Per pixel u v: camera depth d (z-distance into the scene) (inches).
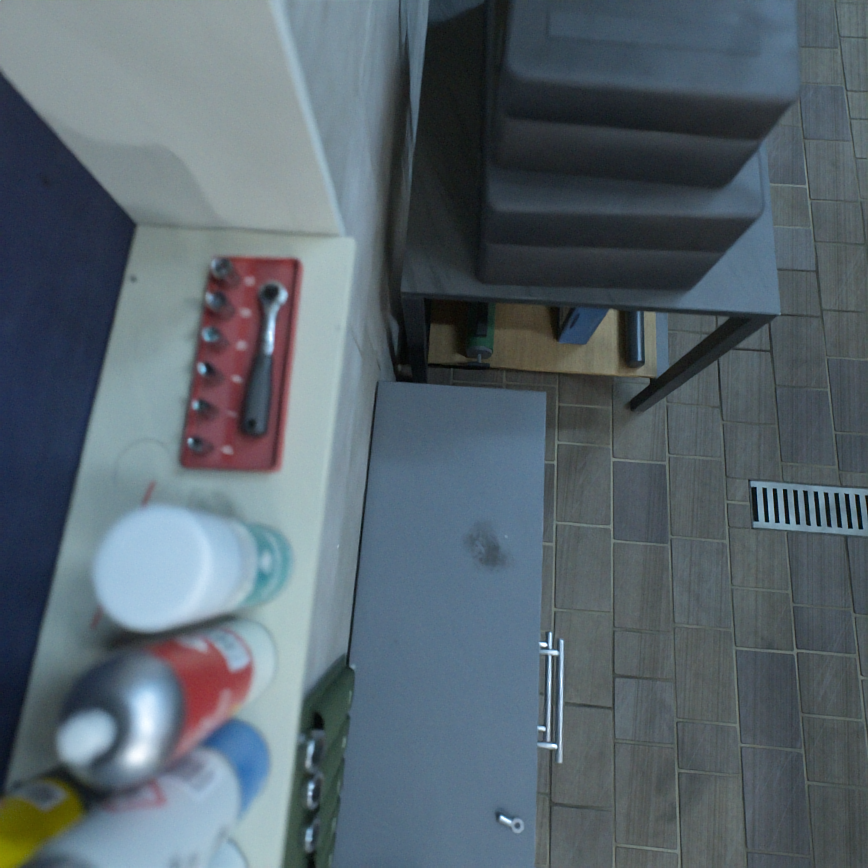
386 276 35.61
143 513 11.15
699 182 22.91
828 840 39.89
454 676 29.76
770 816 40.32
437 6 34.59
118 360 19.14
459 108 32.64
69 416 17.69
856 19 58.04
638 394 46.52
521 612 30.49
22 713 16.53
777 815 40.33
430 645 30.18
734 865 39.62
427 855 27.73
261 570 14.08
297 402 18.61
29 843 12.52
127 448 18.35
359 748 29.00
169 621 10.68
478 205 29.36
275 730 16.13
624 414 48.06
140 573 10.85
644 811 40.61
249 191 18.15
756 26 19.43
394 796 28.41
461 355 43.38
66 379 17.43
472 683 29.66
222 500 17.85
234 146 16.16
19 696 16.36
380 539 31.65
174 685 10.63
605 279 28.45
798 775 40.95
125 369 19.05
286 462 18.11
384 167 31.37
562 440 47.63
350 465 27.06
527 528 31.61
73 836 9.29
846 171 53.56
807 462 46.68
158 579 10.81
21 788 13.92
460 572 31.10
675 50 19.25
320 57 16.52
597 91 19.32
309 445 18.23
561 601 44.35
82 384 18.21
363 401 29.71
